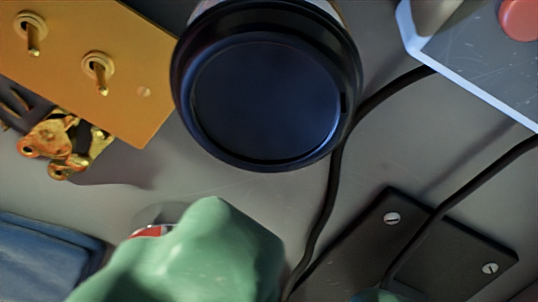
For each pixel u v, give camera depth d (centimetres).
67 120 31.9
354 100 19.3
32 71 29.2
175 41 27.6
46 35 27.6
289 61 18.6
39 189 36.7
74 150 34.7
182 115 20.0
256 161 21.1
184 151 34.5
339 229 37.9
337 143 20.2
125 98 29.9
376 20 29.2
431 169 34.7
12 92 32.1
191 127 20.3
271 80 19.1
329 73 18.5
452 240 37.1
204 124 20.4
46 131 32.9
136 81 29.2
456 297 40.4
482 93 26.3
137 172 35.6
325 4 20.3
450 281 39.4
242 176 35.5
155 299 7.4
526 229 37.4
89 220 38.1
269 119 20.1
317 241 38.7
